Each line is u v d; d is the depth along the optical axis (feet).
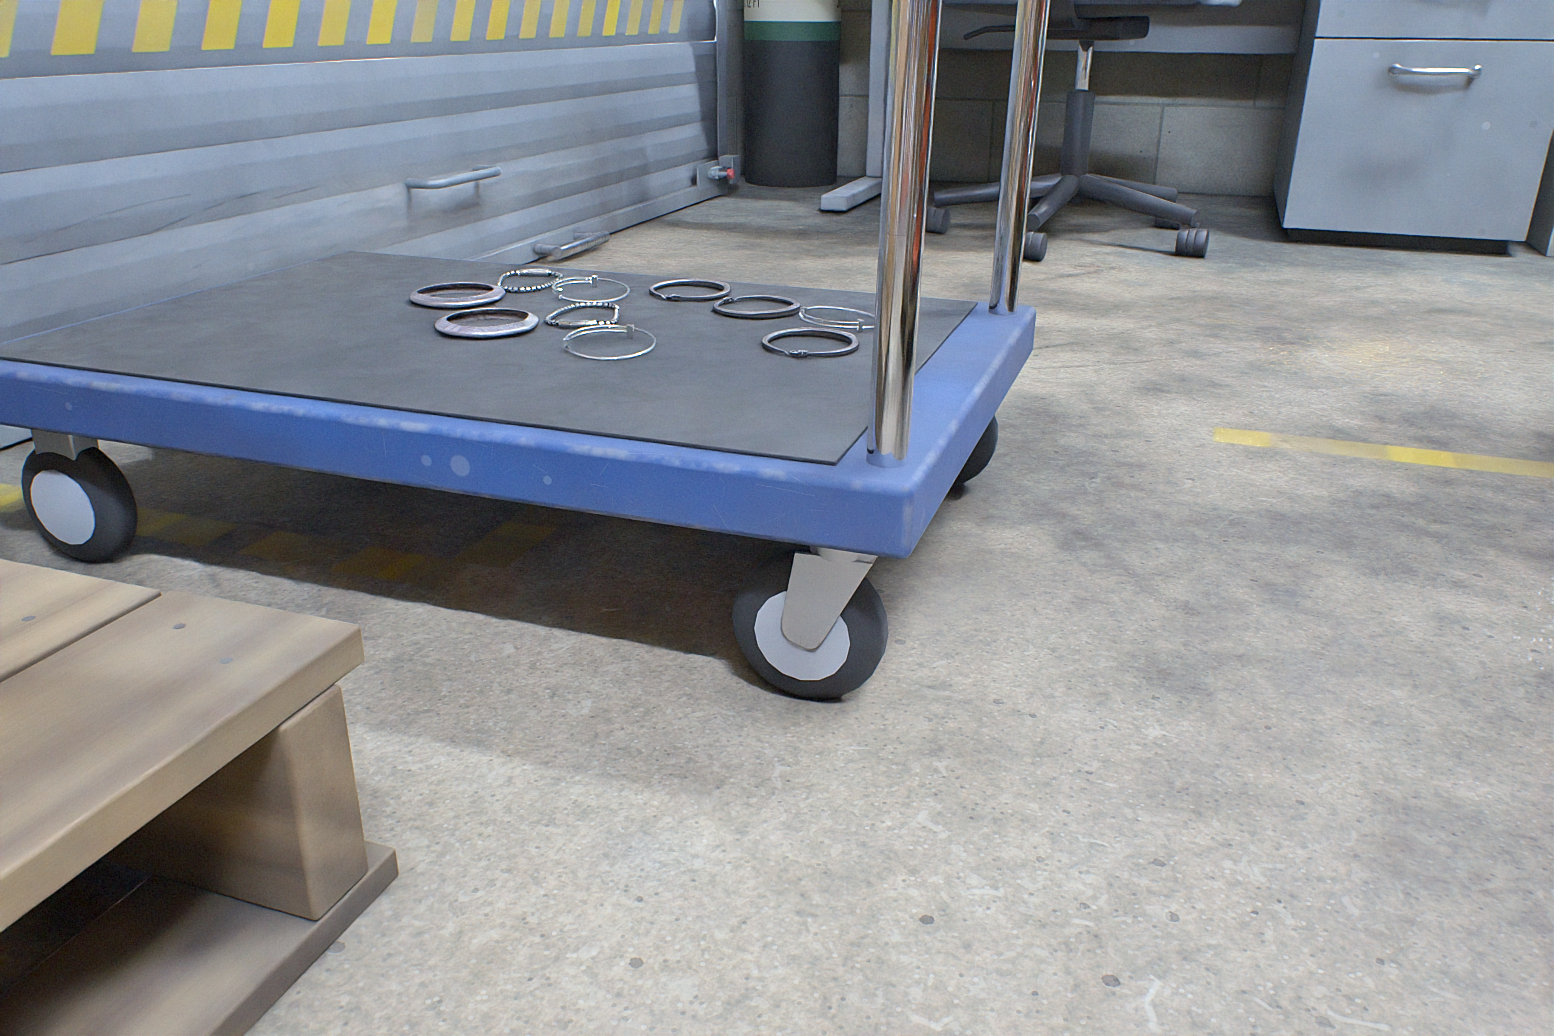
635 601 2.945
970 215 8.548
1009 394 4.557
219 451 2.688
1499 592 3.020
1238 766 2.316
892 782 2.261
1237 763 2.325
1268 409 4.404
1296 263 6.980
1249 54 9.136
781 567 2.419
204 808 1.805
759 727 2.432
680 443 2.358
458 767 2.297
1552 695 2.565
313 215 5.198
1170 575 3.100
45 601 1.890
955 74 9.896
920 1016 1.735
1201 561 3.180
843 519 2.226
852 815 2.168
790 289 3.651
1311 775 2.290
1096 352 5.127
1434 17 6.854
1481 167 7.044
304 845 1.765
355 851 1.881
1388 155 7.180
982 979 1.802
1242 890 1.989
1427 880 2.014
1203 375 4.812
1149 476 3.761
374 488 3.627
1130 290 6.275
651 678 2.607
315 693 1.747
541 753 2.342
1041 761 2.327
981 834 2.120
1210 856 2.068
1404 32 6.928
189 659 1.725
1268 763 2.326
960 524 3.400
